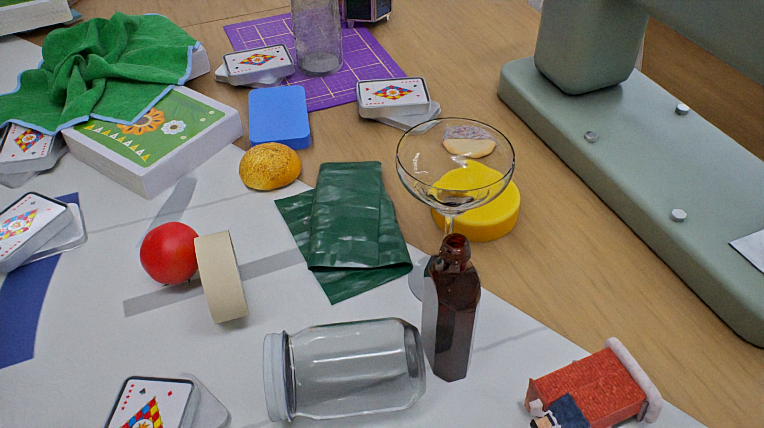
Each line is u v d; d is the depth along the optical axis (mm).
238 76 898
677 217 648
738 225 647
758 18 536
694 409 548
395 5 1112
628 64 802
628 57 793
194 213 733
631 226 699
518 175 776
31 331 615
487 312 625
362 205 707
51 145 784
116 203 747
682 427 535
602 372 527
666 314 622
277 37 1029
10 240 668
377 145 823
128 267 674
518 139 829
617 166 717
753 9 539
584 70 778
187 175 783
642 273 660
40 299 644
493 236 691
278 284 655
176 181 772
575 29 748
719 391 561
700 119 780
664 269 664
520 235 702
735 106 1948
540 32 815
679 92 2007
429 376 574
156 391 537
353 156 807
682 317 619
